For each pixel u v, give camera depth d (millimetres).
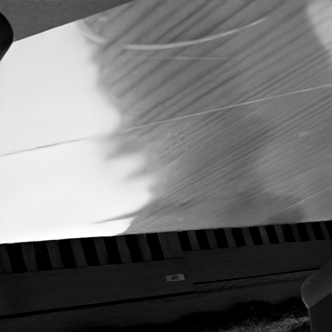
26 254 1581
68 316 1585
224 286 1915
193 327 1751
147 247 1781
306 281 91
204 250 1915
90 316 1618
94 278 1658
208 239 1942
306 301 90
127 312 1678
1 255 1545
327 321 85
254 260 2011
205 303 1824
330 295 87
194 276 1865
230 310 1852
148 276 1749
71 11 170
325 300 88
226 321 1825
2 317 1509
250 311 1883
